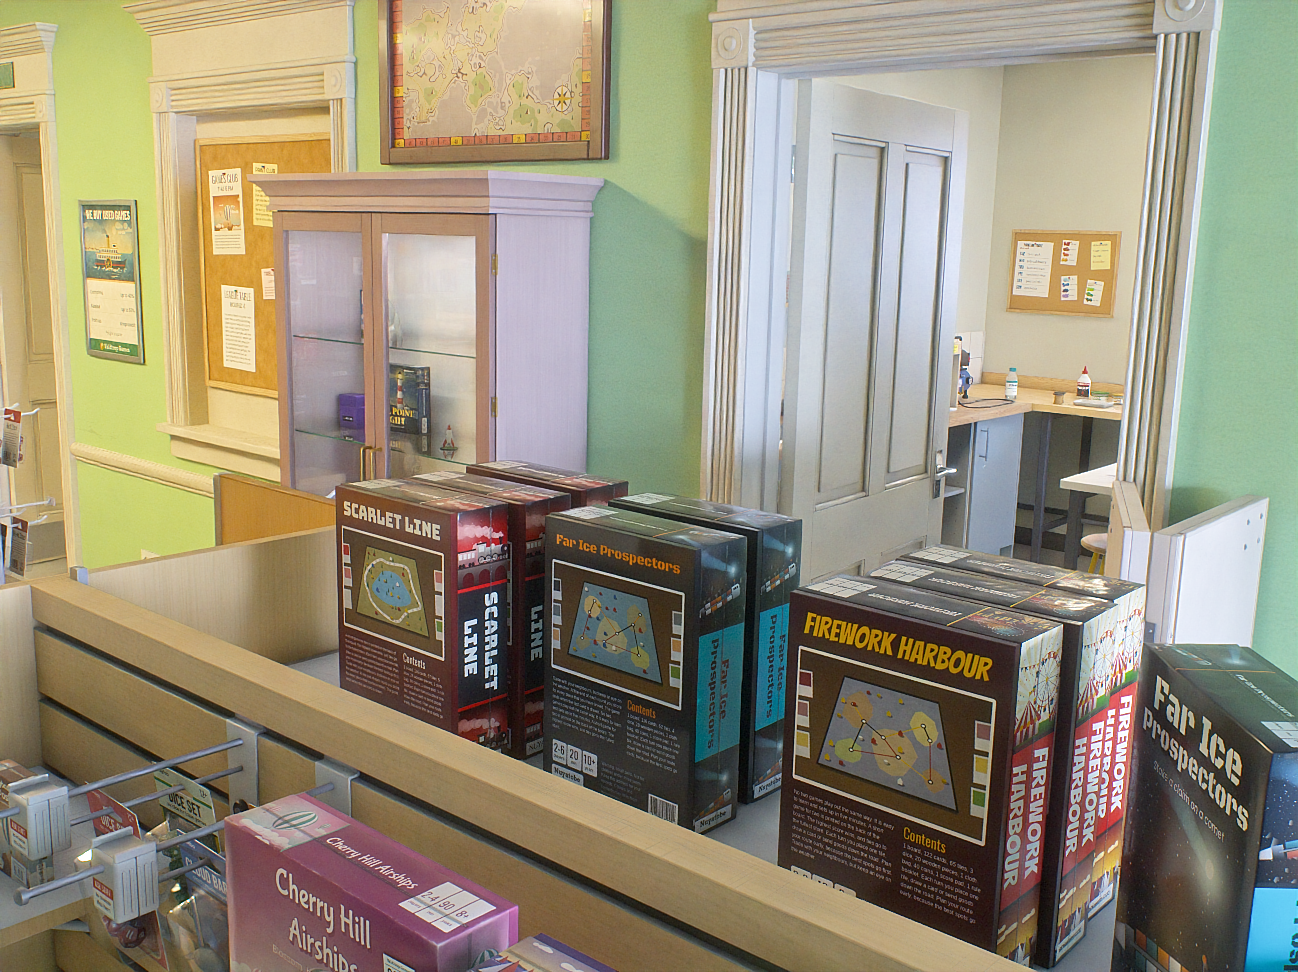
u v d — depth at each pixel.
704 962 0.749
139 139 4.843
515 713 1.254
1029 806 0.874
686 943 0.757
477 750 0.909
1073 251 7.053
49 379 6.423
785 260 3.185
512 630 1.241
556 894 0.827
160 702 1.144
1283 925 0.678
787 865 0.972
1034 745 0.865
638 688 1.116
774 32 2.933
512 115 3.522
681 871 0.752
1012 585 0.966
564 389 3.405
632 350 3.362
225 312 4.727
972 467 6.346
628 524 1.135
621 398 3.409
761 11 2.922
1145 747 0.825
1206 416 2.437
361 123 3.971
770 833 1.124
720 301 3.131
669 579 1.076
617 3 3.246
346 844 0.735
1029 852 0.885
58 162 5.283
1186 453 2.470
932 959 0.660
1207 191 2.384
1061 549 7.324
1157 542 2.034
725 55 3.008
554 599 1.173
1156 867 0.802
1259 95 2.306
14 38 5.271
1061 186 7.061
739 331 3.103
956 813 0.867
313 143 4.252
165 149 4.699
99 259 5.145
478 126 3.615
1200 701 0.744
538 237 3.257
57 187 5.298
